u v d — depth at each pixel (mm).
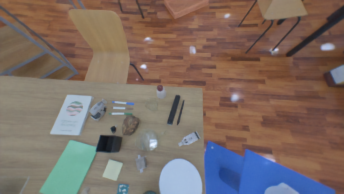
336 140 1404
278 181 702
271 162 731
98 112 806
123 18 2217
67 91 907
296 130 1445
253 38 1919
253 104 1565
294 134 1432
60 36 2121
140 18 2200
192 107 819
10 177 738
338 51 1760
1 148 794
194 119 790
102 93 888
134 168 711
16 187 720
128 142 761
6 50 1417
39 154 768
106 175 699
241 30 1986
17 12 2327
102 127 802
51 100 887
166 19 2162
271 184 698
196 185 639
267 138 1426
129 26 2146
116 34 1209
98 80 1276
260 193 686
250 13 2094
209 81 1707
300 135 1427
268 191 678
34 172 738
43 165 747
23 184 722
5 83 950
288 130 1448
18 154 776
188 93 856
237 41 1918
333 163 1336
